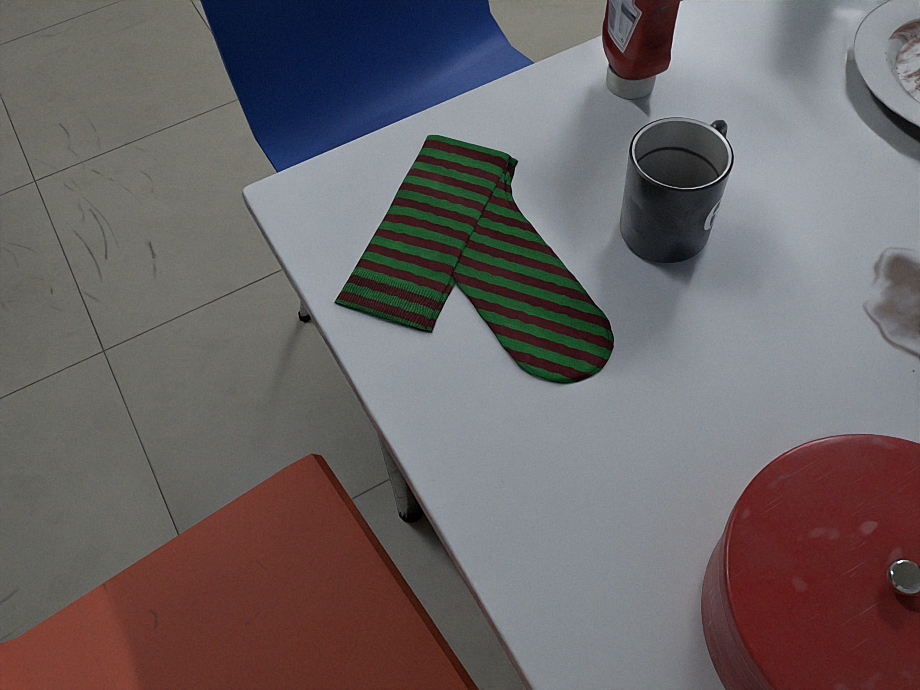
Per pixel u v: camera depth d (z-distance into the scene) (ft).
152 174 6.128
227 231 5.816
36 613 4.484
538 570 2.029
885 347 2.311
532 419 2.241
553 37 6.731
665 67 2.715
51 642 2.936
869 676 1.600
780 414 2.219
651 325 2.380
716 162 2.376
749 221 2.560
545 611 1.978
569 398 2.269
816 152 2.696
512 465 2.175
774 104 2.816
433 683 2.782
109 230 5.866
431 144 2.738
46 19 7.127
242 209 5.915
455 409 2.266
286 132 4.088
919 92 2.796
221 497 4.789
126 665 2.878
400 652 2.837
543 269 2.479
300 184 2.715
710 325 2.372
